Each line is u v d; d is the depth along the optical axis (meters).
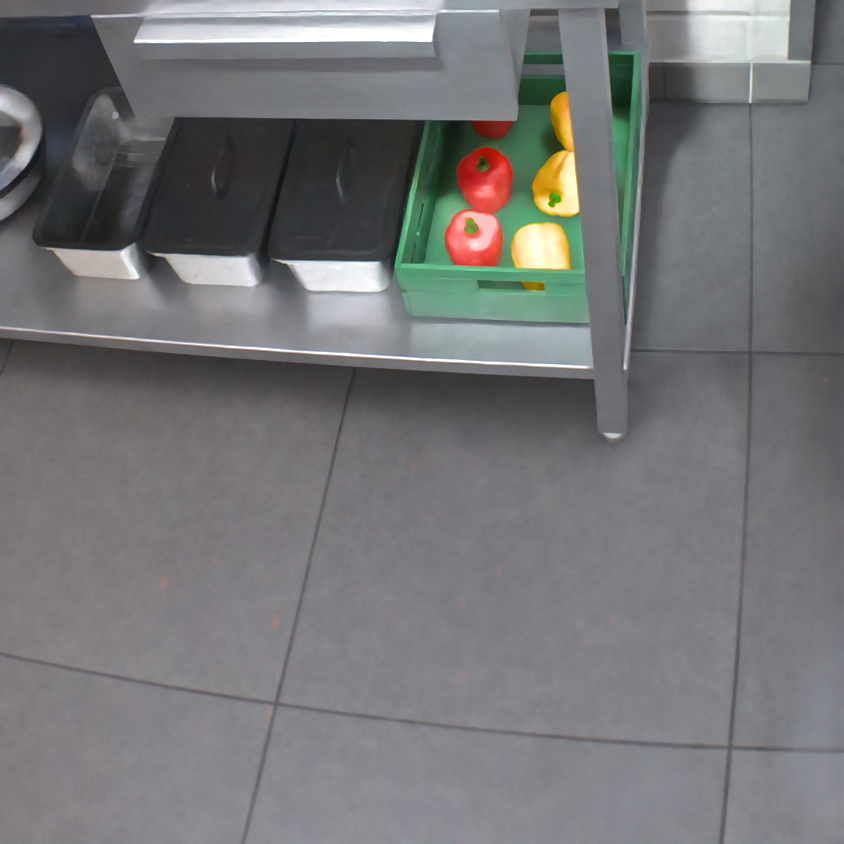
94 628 1.735
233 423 1.934
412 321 1.757
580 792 1.445
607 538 1.681
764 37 2.047
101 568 1.801
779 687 1.479
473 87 1.265
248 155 1.894
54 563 1.820
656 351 1.867
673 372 1.836
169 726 1.612
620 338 1.575
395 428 1.873
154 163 2.064
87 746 1.609
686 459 1.736
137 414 1.979
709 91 2.156
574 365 1.655
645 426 1.786
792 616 1.540
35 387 2.053
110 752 1.598
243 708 1.613
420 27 1.194
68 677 1.687
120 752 1.596
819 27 2.242
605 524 1.696
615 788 1.438
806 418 1.734
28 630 1.749
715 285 1.923
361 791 1.503
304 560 1.752
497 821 1.441
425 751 1.525
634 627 1.583
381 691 1.595
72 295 1.910
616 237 1.431
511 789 1.467
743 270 1.930
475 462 1.806
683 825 1.385
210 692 1.637
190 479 1.880
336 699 1.599
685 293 1.926
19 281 1.951
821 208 1.975
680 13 2.048
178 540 1.812
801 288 1.883
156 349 1.837
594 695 1.531
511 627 1.621
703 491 1.696
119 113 2.082
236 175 1.872
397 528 1.759
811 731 1.428
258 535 1.794
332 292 1.819
